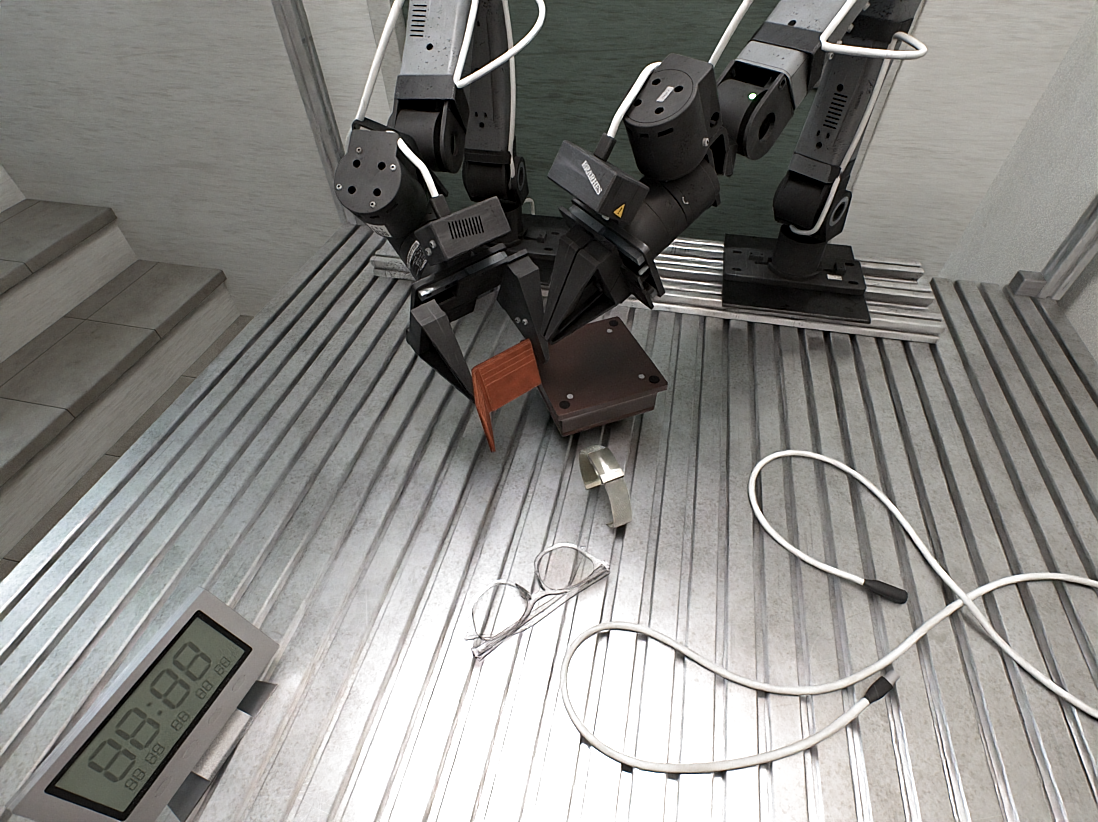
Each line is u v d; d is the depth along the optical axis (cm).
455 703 45.1
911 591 51.7
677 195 48.3
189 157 144.6
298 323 79.5
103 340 148.0
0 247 147.8
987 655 47.1
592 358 63.8
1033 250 93.7
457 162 57.4
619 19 105.5
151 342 150.3
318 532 56.1
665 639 47.8
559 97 117.7
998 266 102.8
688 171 45.9
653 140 43.0
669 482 59.7
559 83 115.7
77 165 154.3
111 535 57.0
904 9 54.8
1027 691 45.1
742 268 79.4
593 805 40.3
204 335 170.6
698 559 53.5
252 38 119.6
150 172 150.7
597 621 49.5
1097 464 60.6
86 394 134.9
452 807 40.3
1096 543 54.1
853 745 43.7
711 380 70.4
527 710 44.7
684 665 47.2
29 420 128.4
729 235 87.6
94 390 136.7
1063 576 51.2
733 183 122.7
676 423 65.5
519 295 54.3
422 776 41.7
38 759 42.8
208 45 122.7
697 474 60.4
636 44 107.8
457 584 52.1
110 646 48.6
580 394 59.8
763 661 48.1
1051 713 44.0
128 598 52.3
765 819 40.6
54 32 128.2
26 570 53.7
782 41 48.5
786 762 42.0
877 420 65.4
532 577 52.5
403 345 75.9
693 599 50.8
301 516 57.4
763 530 55.6
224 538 55.8
